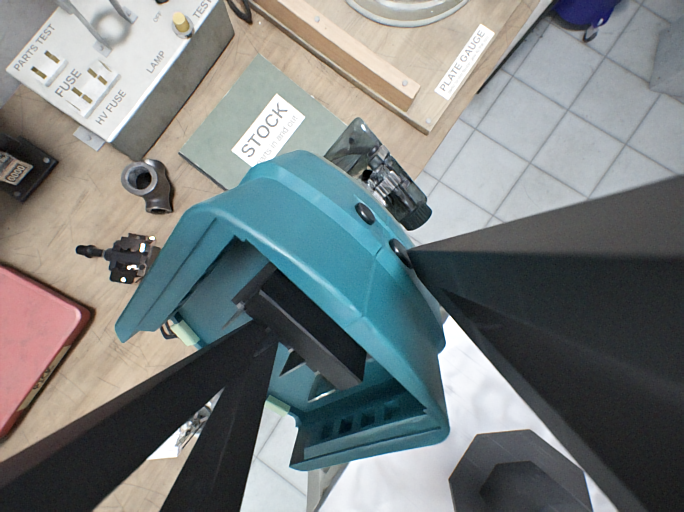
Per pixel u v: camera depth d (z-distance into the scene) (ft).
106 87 1.143
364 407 0.253
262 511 3.993
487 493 1.374
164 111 1.276
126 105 1.157
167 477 1.226
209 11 1.203
